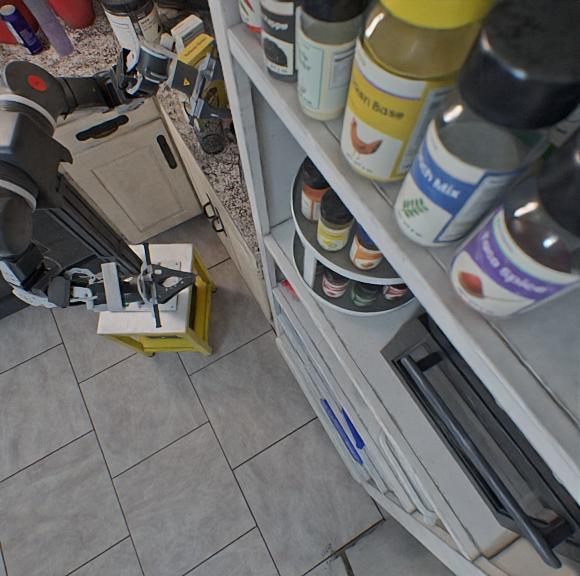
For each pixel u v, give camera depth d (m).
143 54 0.744
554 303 0.248
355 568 1.231
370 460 1.083
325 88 0.279
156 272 0.737
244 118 0.460
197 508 1.520
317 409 1.439
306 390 1.467
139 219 1.735
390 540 1.274
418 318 0.434
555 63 0.142
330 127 0.310
